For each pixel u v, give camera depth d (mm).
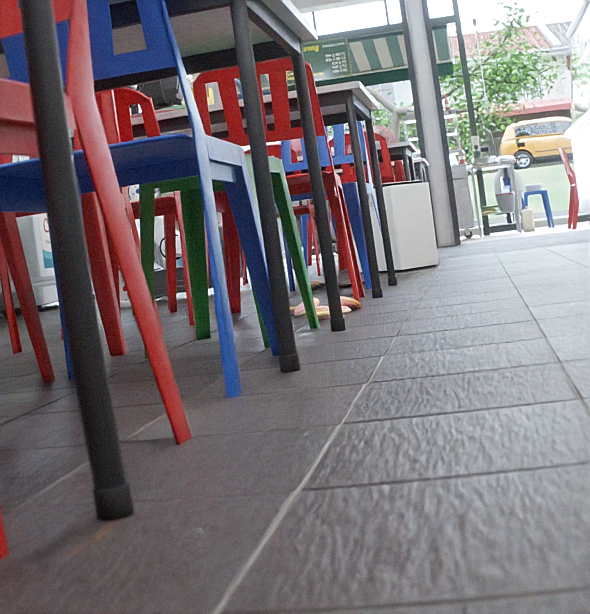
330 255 2322
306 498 864
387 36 11313
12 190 1775
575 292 2514
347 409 1284
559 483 792
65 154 846
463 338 1871
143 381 1858
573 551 625
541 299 2448
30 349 3028
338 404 1331
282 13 2019
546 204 10937
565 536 658
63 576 716
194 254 2566
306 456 1039
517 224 10970
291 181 3184
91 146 1097
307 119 2294
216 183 2221
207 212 1556
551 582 577
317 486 903
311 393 1456
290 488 912
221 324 1530
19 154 962
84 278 856
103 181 1113
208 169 1616
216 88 3553
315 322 2467
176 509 881
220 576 680
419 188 4966
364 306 2998
